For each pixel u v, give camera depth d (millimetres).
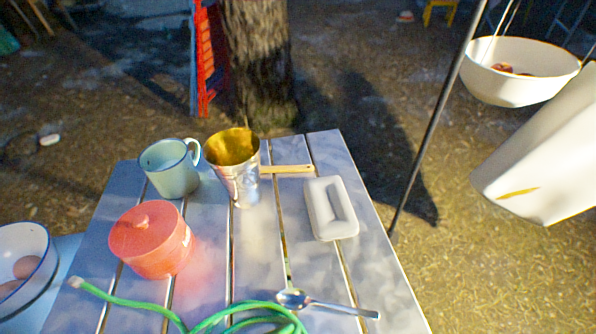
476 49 855
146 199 491
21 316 454
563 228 1265
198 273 388
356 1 4059
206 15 1541
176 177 453
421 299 1075
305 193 465
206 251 412
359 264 387
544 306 1037
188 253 393
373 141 1765
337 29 3268
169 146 493
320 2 4111
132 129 1991
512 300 1057
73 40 3404
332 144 574
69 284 375
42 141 1872
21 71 2821
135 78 2576
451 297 1071
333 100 2144
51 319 354
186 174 467
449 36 2930
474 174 917
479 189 883
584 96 683
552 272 1125
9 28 3709
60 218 1446
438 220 1326
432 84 2248
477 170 913
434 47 2764
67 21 3846
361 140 1780
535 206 879
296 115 1873
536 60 820
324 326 333
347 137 1808
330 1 4127
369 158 1657
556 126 714
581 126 678
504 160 832
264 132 1866
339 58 2686
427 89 2181
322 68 2550
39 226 495
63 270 509
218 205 474
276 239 421
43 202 1524
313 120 1952
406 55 2666
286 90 1744
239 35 1452
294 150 567
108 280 387
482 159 1606
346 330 329
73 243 549
